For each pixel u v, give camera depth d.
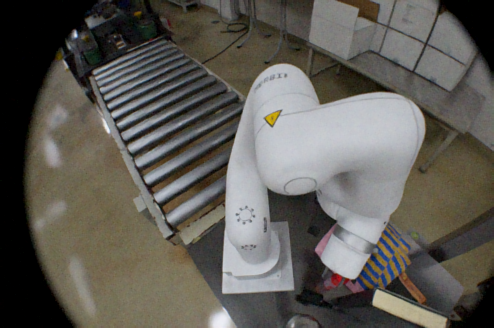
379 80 1.402
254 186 0.377
